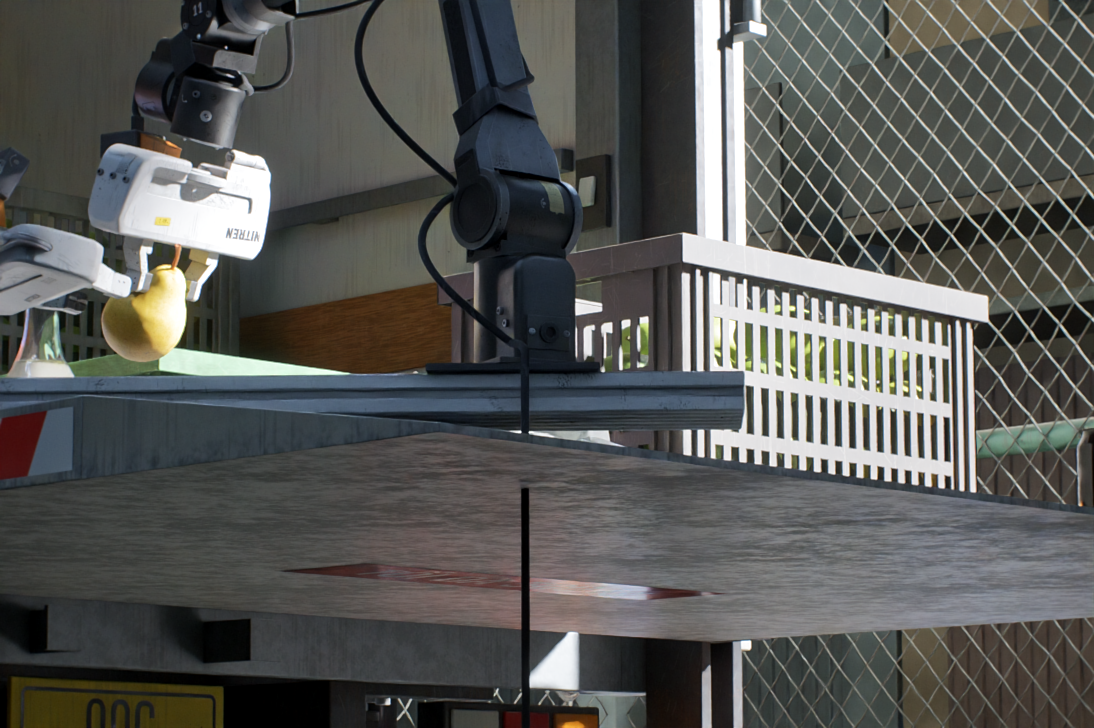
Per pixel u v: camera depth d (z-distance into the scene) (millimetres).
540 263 2269
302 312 4564
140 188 2588
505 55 2357
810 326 3253
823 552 2682
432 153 4410
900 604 3292
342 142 4550
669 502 2276
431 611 3371
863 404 3329
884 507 2315
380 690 4058
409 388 2256
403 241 4433
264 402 2258
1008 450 5259
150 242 2633
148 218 2611
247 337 4647
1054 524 2449
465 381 2254
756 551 2670
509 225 2288
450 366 2246
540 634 3894
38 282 2576
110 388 2263
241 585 3020
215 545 2605
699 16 4093
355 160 4525
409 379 2256
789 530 2487
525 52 4297
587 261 3190
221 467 2055
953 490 2249
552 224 2312
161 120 2703
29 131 5111
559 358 2265
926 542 2594
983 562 2788
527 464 2041
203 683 3842
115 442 2101
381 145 4488
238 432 2010
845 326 3296
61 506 2297
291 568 2829
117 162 2592
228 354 4476
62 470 2139
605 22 4137
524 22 4305
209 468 2060
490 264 2294
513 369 2245
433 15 4439
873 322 3332
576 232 2326
